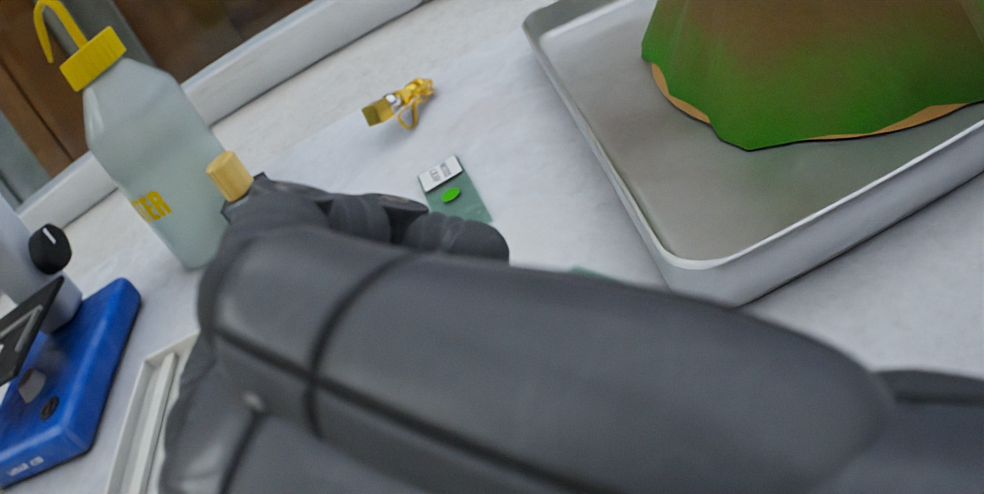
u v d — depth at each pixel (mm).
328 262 60
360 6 709
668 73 323
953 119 217
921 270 184
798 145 250
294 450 58
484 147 366
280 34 712
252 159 592
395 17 723
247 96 745
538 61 420
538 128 356
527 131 358
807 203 225
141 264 481
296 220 82
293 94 687
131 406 311
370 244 64
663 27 334
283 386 57
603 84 355
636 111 321
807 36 242
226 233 75
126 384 353
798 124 249
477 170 351
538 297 54
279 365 57
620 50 377
